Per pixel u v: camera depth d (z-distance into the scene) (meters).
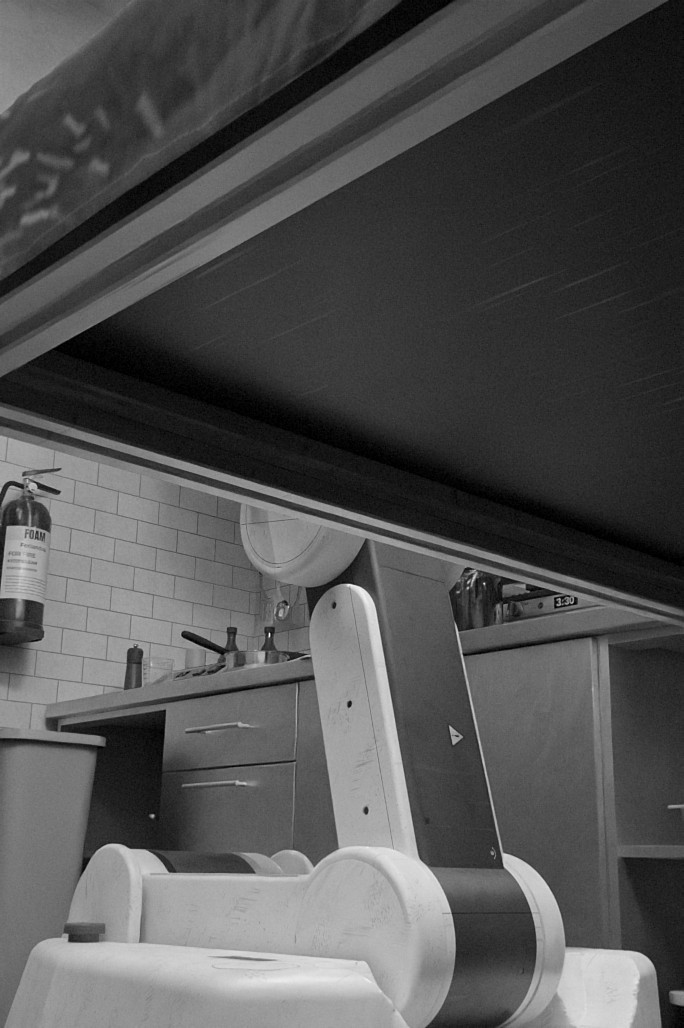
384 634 1.121
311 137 0.358
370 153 0.365
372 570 1.149
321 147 0.373
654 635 2.036
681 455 0.726
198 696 2.926
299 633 3.804
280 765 2.637
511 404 0.653
